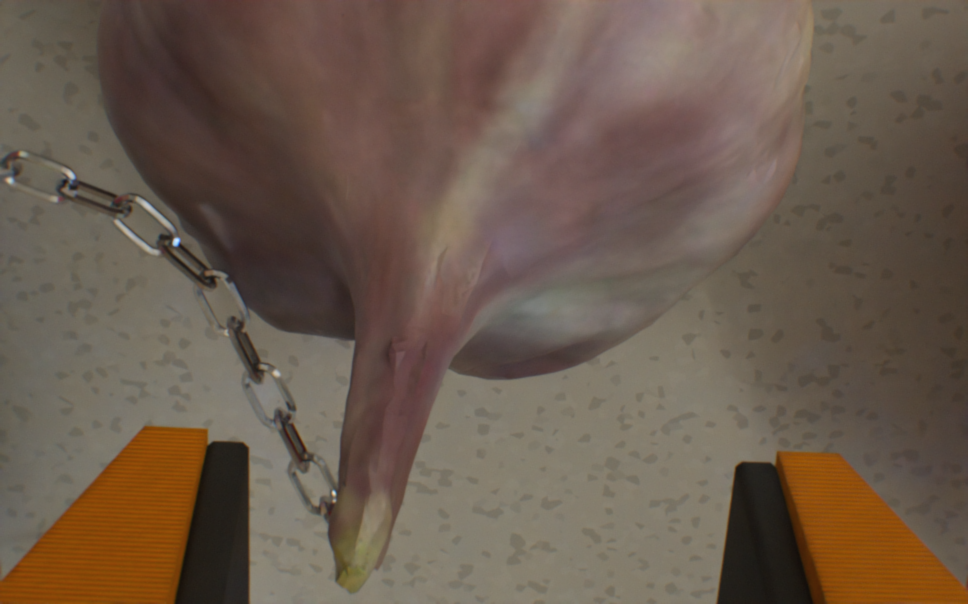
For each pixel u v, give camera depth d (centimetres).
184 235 20.0
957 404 20.9
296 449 16.7
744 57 14.6
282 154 14.5
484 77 13.9
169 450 9.0
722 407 21.1
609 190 14.5
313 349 20.9
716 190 15.2
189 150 15.1
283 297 15.8
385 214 14.3
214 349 20.9
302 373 21.1
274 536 22.6
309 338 20.8
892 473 21.6
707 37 14.4
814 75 18.5
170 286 20.4
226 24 14.3
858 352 20.6
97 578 8.0
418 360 13.9
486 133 14.1
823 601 8.2
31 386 21.4
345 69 14.0
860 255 19.8
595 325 15.7
